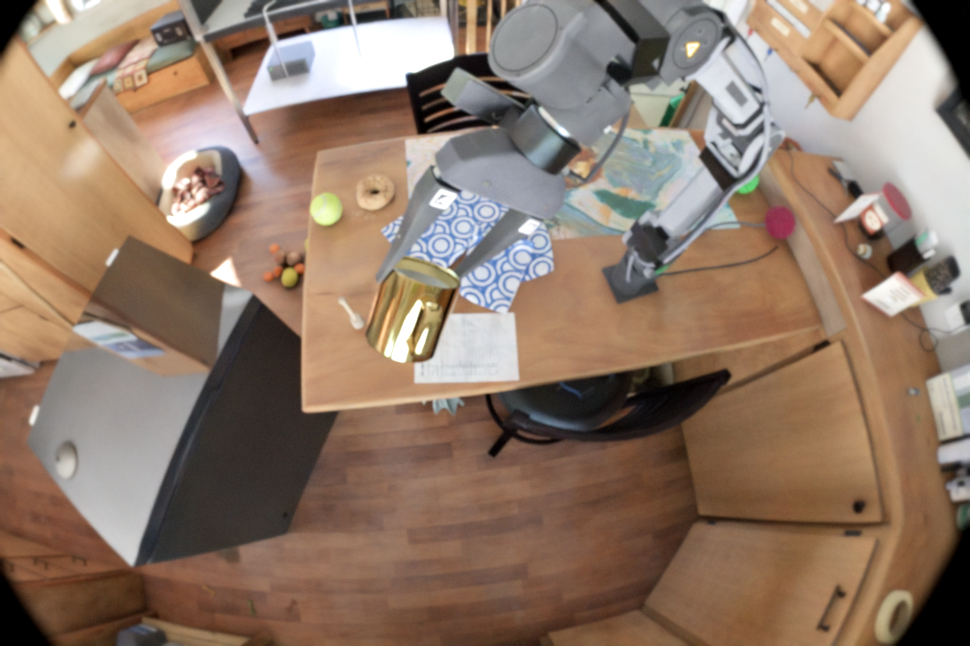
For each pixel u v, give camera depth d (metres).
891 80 0.557
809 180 0.762
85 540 1.198
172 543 0.680
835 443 0.661
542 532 1.363
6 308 0.922
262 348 0.903
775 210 0.776
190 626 1.115
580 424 0.938
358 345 0.700
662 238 0.640
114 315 0.778
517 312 0.728
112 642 0.828
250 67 2.565
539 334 0.711
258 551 1.294
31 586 0.593
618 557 1.314
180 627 1.021
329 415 1.454
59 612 0.658
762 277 0.768
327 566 1.291
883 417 0.526
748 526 0.971
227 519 0.908
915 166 0.570
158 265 0.835
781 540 0.770
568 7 0.177
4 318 0.976
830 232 0.698
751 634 0.617
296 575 1.266
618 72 0.255
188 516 0.733
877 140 0.672
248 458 0.962
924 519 0.423
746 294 0.750
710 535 1.106
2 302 0.880
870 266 0.664
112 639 0.836
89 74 2.103
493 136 0.281
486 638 1.191
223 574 1.237
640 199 0.838
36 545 1.017
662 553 1.310
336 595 1.244
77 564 0.960
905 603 0.344
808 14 0.693
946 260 0.499
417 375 0.680
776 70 0.973
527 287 0.748
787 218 0.750
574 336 0.710
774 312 0.734
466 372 0.683
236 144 2.172
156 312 0.783
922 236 0.546
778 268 0.779
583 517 1.383
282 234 1.879
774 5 0.795
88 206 0.999
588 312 0.729
